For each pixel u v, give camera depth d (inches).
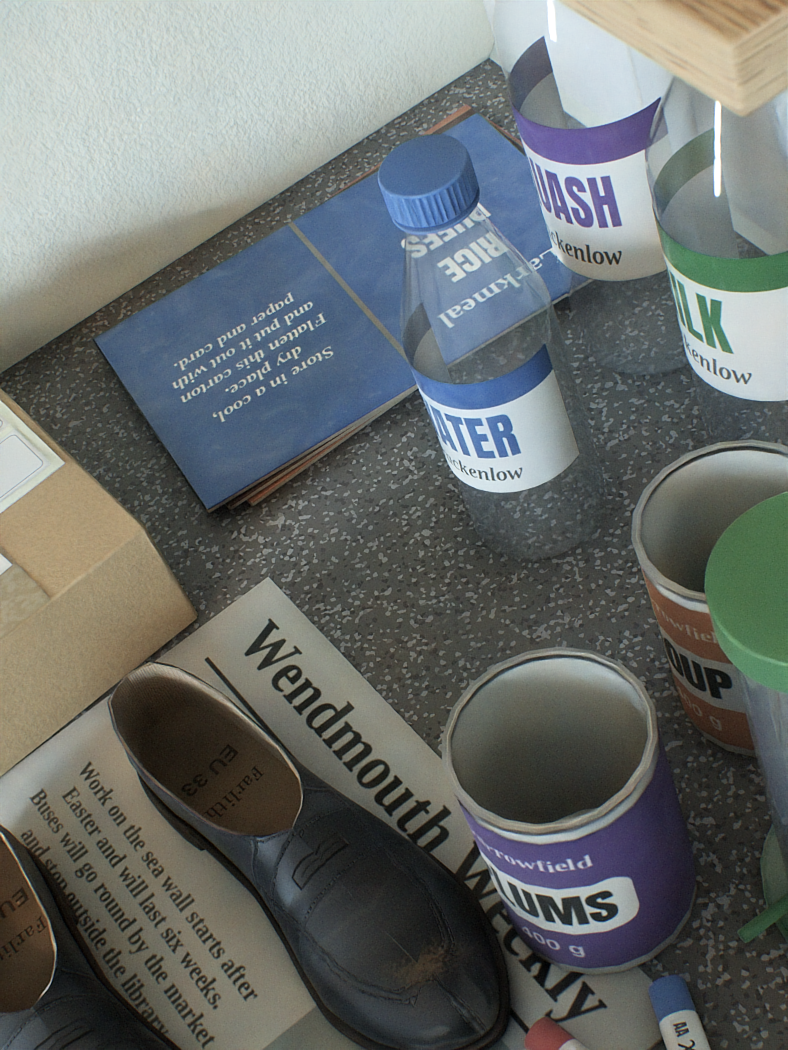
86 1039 27.39
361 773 31.09
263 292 38.98
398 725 31.50
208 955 29.71
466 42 42.18
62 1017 27.38
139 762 29.95
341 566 34.19
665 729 30.02
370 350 36.93
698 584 29.86
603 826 24.63
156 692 31.52
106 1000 28.03
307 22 39.63
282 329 38.07
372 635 32.96
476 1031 26.79
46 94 37.34
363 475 35.48
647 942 27.06
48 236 39.25
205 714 31.68
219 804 30.57
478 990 26.92
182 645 34.00
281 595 34.09
